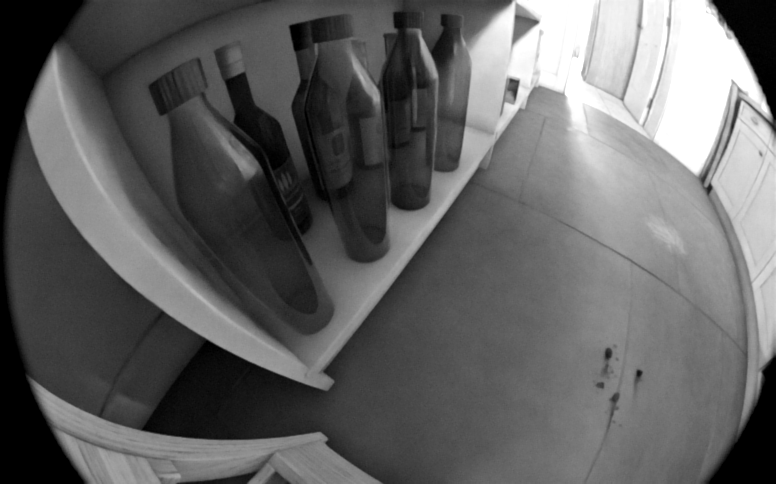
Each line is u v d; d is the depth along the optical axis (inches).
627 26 40.27
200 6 3.95
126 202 2.74
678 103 27.15
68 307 3.94
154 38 4.04
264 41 10.28
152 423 9.11
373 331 15.92
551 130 34.88
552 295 16.74
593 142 33.67
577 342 14.10
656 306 14.37
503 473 9.29
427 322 16.20
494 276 18.18
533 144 31.11
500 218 21.94
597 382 11.86
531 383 12.87
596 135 35.96
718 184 20.85
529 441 10.39
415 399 13.00
